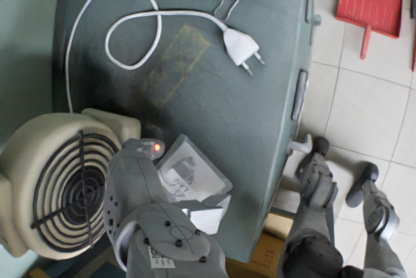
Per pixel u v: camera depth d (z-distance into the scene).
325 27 0.849
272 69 0.295
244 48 0.287
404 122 0.821
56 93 0.448
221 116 0.336
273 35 0.283
